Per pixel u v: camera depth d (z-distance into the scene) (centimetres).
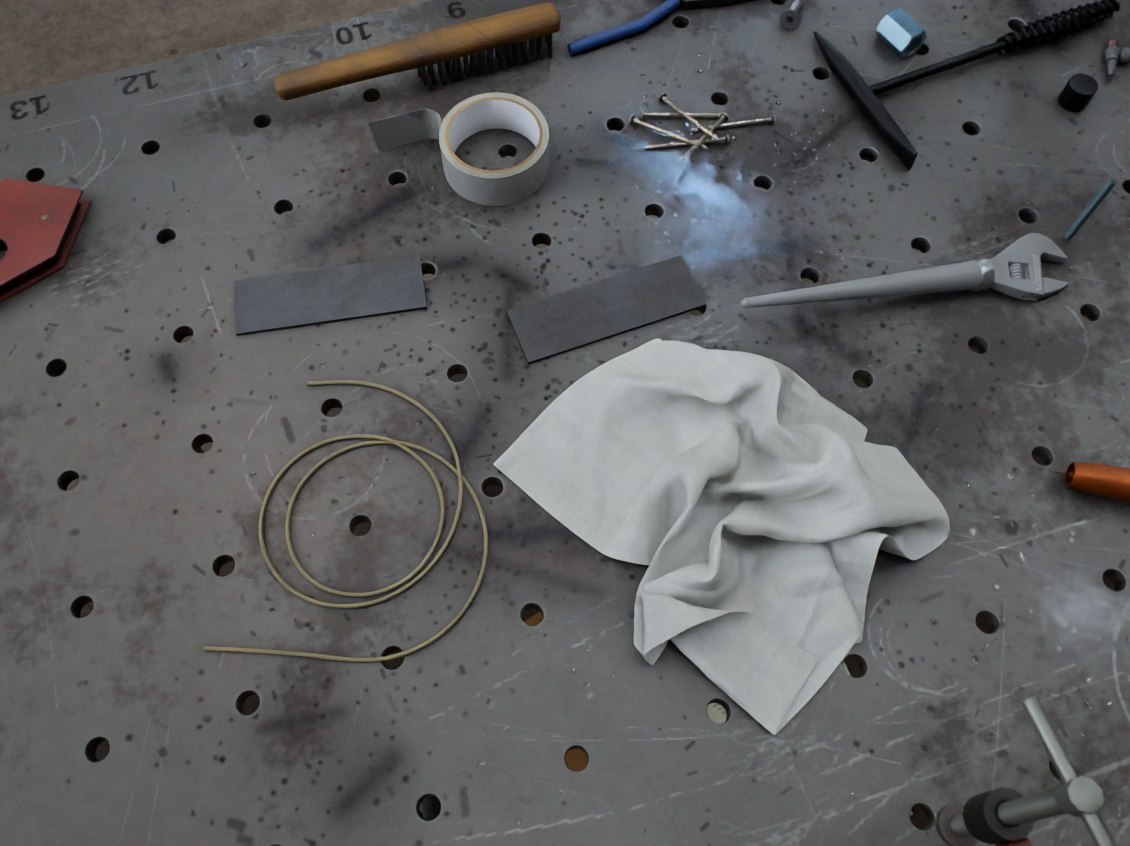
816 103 87.1
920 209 82.0
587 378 75.0
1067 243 80.5
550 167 84.2
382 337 77.0
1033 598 67.7
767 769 63.0
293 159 84.7
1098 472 69.2
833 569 67.1
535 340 76.5
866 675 65.5
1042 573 68.5
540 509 70.7
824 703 64.8
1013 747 63.5
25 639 66.9
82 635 67.0
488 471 72.0
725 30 91.0
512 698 65.0
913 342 76.5
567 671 65.8
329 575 68.7
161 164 84.6
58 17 211.0
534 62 89.4
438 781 62.8
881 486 70.1
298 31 91.2
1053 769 120.8
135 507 71.0
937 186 83.1
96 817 62.0
